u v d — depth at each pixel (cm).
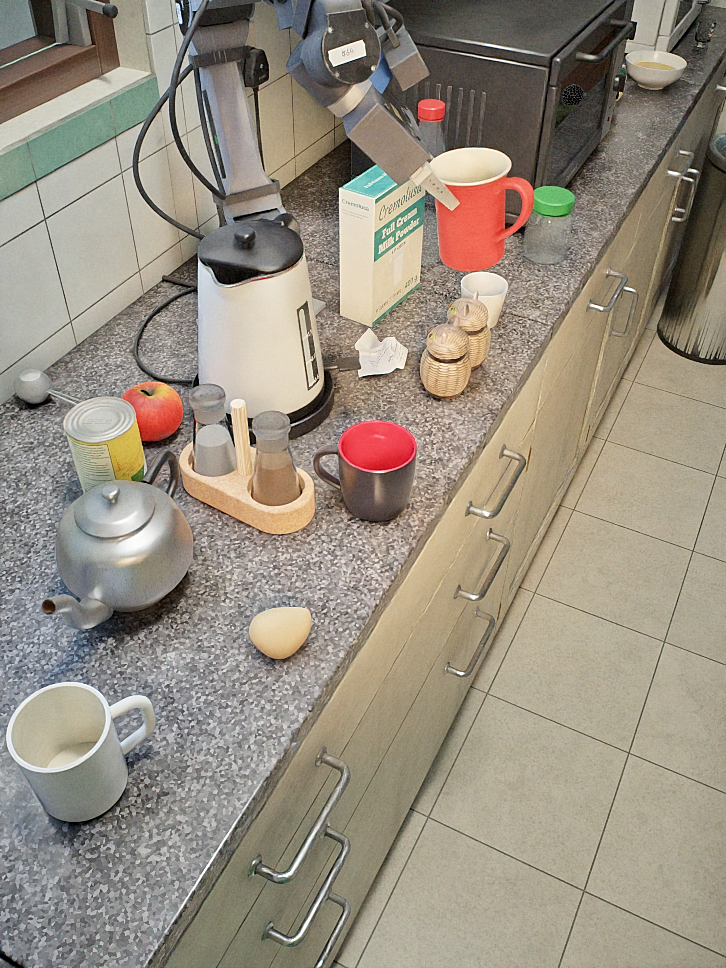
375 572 91.4
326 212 149.4
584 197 155.0
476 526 122.0
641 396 252.8
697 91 195.0
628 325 184.2
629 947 144.5
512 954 143.7
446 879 152.6
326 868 107.2
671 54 196.7
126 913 66.3
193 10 99.2
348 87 83.6
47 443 105.4
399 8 139.3
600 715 176.8
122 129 113.7
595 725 175.1
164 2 113.0
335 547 93.9
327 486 100.6
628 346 241.1
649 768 168.3
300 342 100.8
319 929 115.8
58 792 67.2
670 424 243.8
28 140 100.3
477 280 124.5
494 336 123.0
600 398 219.3
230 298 94.2
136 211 122.1
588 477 227.7
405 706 118.4
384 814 131.2
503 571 159.4
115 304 124.7
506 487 115.0
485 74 129.7
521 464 118.2
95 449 91.2
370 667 94.0
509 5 141.6
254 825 75.5
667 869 154.1
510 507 143.1
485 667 184.9
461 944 144.7
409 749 132.1
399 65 79.4
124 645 84.3
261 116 142.3
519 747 171.4
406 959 143.0
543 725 175.0
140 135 106.7
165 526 82.9
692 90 195.4
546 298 130.4
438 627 121.1
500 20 135.4
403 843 157.2
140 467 96.6
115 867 68.8
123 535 80.3
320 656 83.7
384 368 115.9
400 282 126.3
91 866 68.8
